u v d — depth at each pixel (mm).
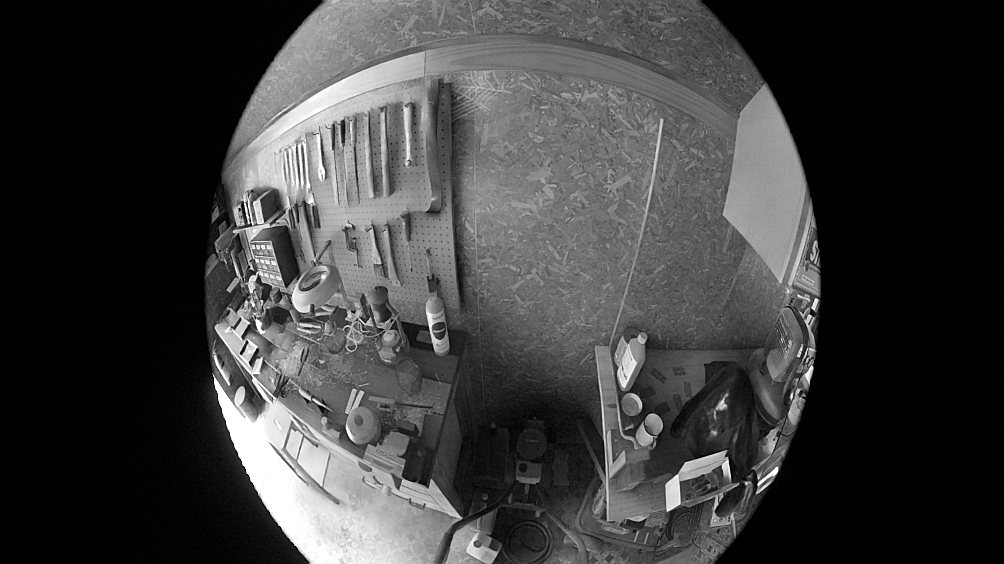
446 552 457
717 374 673
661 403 885
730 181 624
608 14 400
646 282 936
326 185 830
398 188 828
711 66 385
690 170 680
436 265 980
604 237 869
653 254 871
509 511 1208
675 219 785
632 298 983
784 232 351
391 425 801
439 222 885
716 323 991
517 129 720
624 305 1005
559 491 1394
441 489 838
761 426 571
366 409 771
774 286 806
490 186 827
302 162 769
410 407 870
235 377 1090
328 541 788
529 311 1076
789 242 330
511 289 1030
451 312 1130
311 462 1211
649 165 710
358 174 804
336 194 820
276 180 836
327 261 1041
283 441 761
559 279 980
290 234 989
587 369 1225
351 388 881
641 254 880
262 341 924
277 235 898
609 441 767
